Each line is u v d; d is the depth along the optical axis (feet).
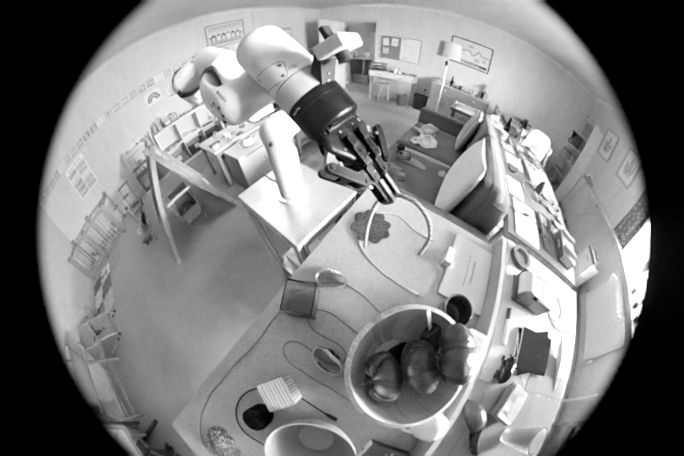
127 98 2.908
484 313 1.359
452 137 5.521
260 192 2.307
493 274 1.565
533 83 4.570
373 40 14.027
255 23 5.723
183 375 2.527
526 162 3.310
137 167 5.216
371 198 2.276
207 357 2.947
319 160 6.803
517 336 1.202
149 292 3.603
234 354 1.248
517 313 1.370
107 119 2.422
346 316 1.501
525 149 4.076
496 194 2.019
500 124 5.365
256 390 1.086
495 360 1.137
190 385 2.425
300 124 0.624
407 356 0.867
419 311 1.103
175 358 2.727
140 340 2.675
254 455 0.675
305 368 1.240
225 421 0.845
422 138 4.826
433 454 0.676
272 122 1.388
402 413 0.805
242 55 0.437
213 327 3.387
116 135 3.402
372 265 1.774
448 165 4.472
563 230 1.734
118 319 2.756
